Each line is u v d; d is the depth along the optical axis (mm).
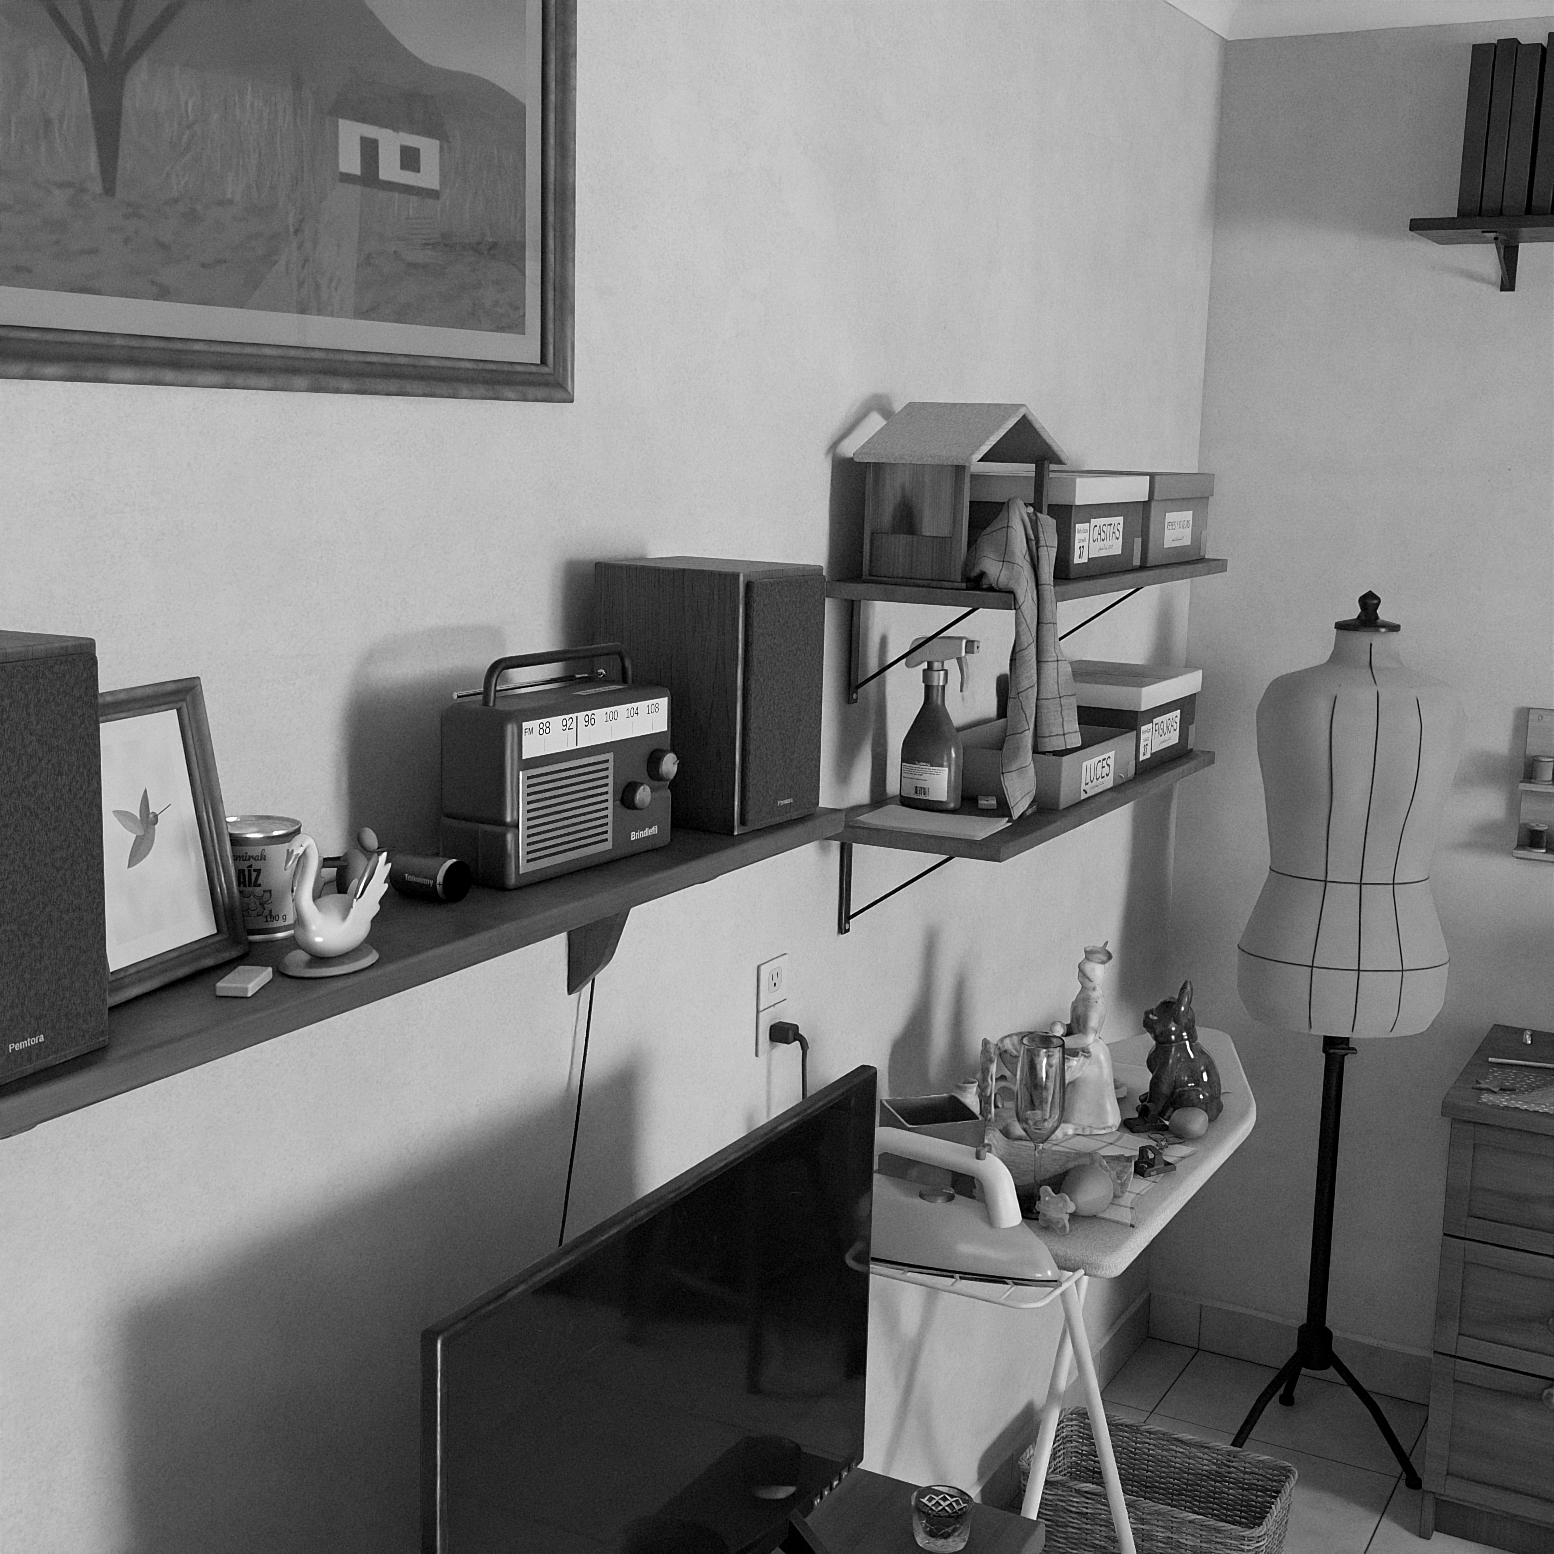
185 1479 1639
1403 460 3617
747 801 1915
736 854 1874
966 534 2387
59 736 1166
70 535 1432
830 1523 2115
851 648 2547
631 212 2018
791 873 2480
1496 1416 3274
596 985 2109
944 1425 3137
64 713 1168
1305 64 3605
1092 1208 2401
